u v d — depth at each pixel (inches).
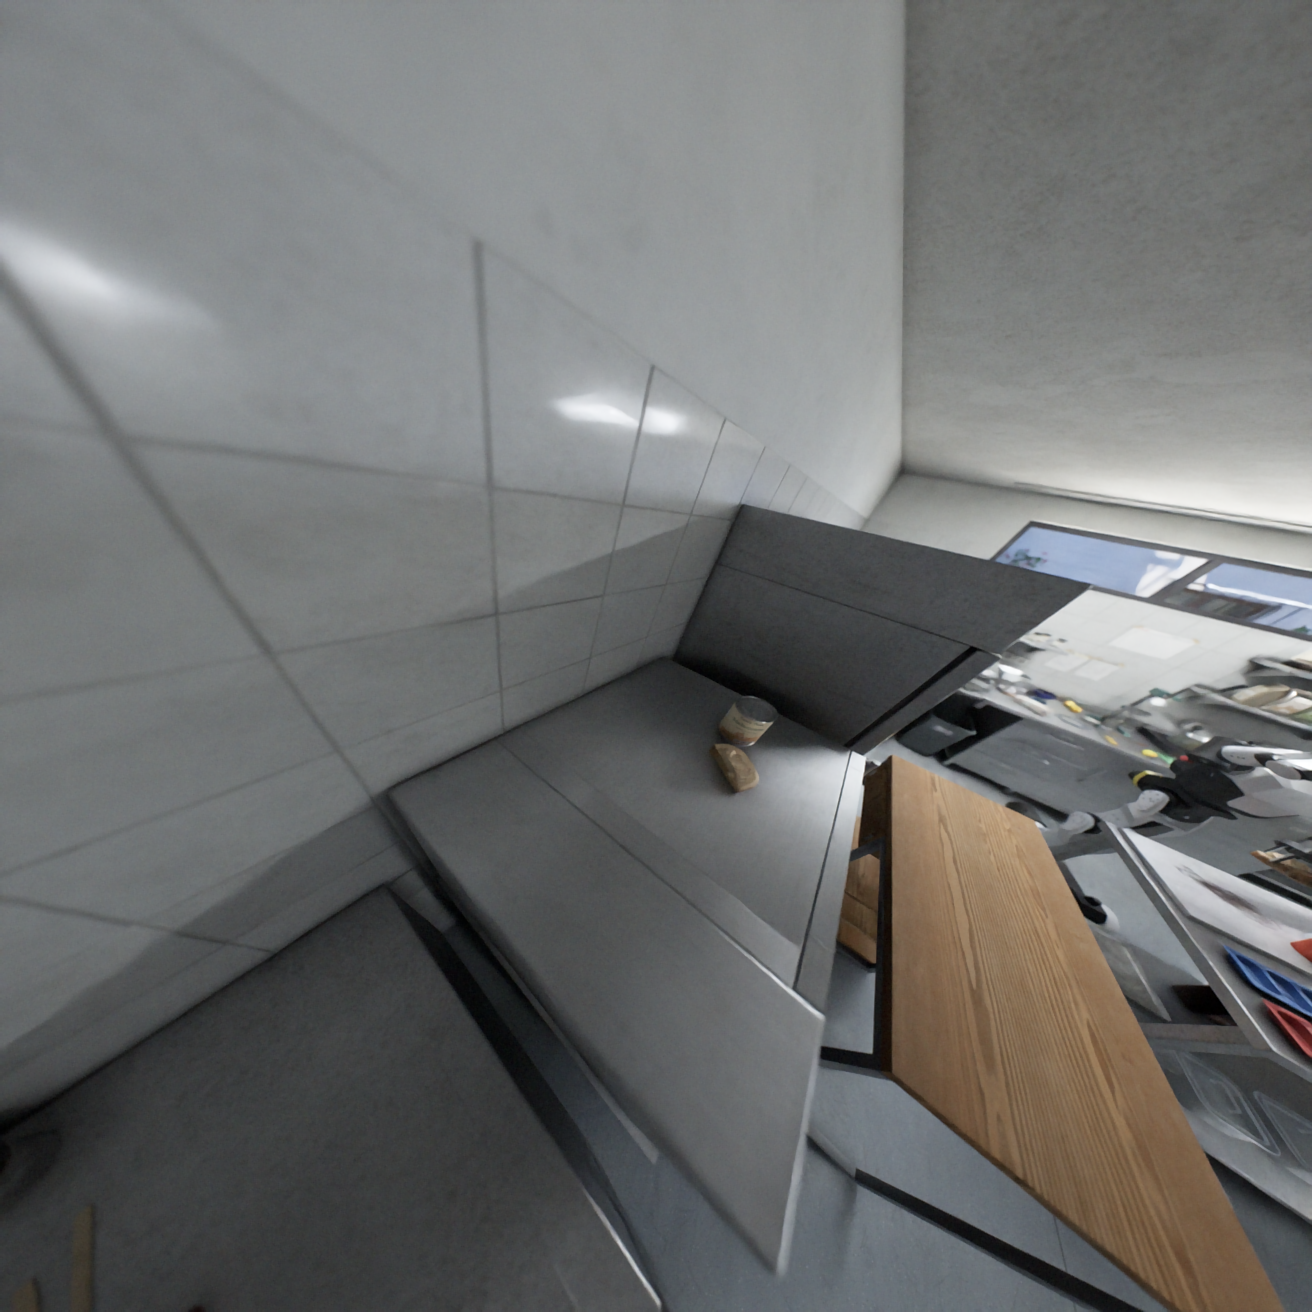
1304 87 12.83
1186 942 37.07
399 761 18.32
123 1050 16.61
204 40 5.22
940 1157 36.75
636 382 14.55
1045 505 85.82
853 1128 37.28
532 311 10.32
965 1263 31.53
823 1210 32.44
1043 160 16.97
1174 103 14.01
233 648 10.05
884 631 28.06
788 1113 11.57
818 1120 37.27
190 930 15.14
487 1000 36.75
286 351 7.49
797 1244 30.64
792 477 35.54
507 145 8.08
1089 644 91.90
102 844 10.68
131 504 7.25
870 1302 29.01
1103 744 79.42
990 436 55.27
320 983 20.01
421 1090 17.48
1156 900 41.43
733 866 19.05
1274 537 69.85
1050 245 21.22
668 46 9.04
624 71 8.73
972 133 16.55
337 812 17.29
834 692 32.99
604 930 15.12
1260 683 78.58
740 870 18.93
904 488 100.15
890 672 29.19
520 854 17.25
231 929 16.90
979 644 24.77
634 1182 31.69
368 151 6.82
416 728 17.72
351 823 18.56
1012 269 23.54
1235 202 16.85
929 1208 28.19
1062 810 91.07
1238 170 15.63
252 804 13.58
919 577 25.11
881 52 13.60
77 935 11.80
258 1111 16.04
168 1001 16.79
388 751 17.26
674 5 8.66
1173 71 13.18
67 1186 13.75
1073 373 33.59
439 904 37.05
